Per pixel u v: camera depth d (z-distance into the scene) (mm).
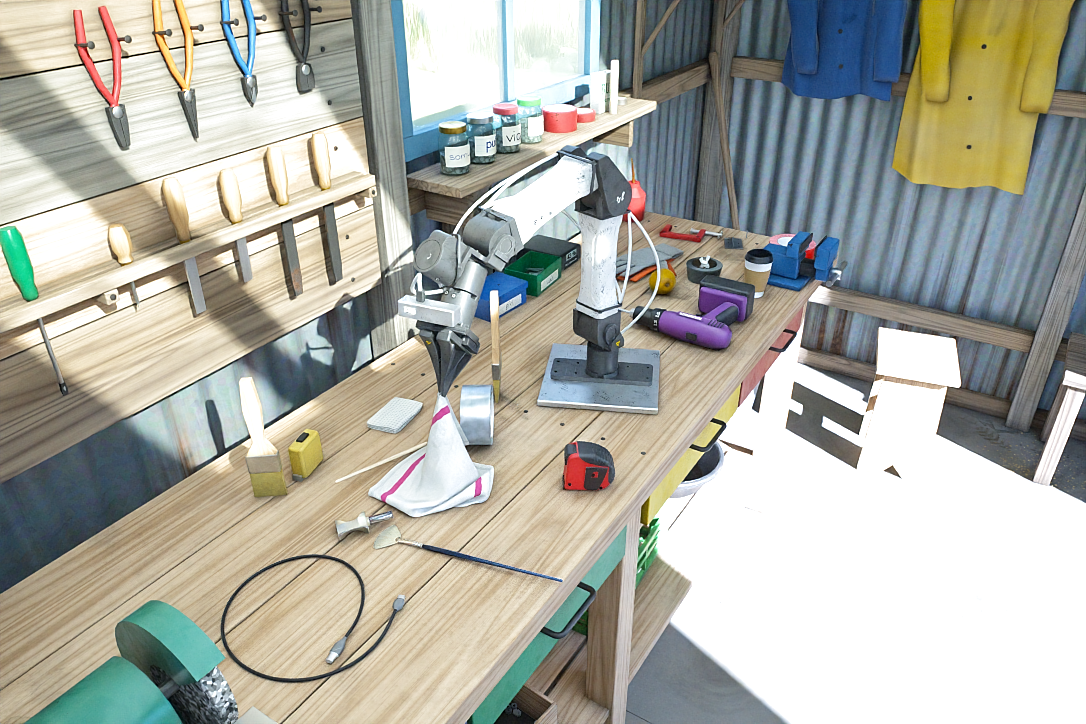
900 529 2520
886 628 2182
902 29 2587
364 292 1773
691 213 3297
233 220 1292
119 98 1117
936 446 2893
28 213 1056
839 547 2453
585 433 1464
